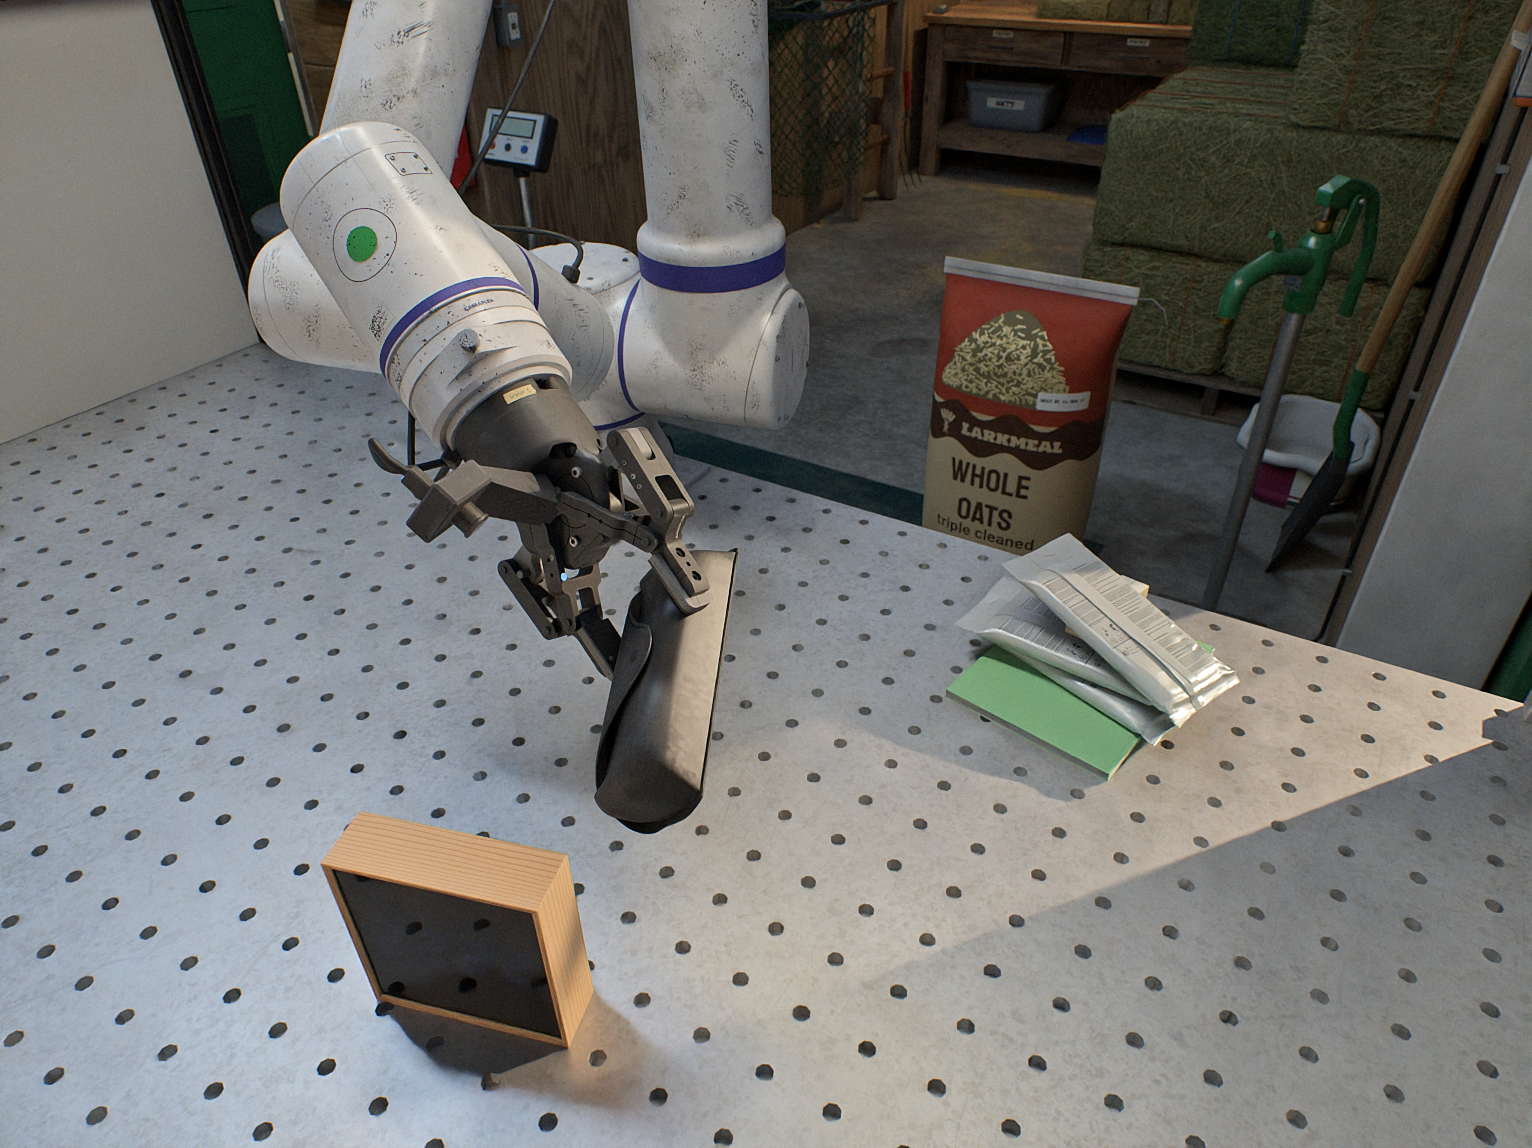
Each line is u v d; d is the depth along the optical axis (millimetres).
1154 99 2980
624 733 535
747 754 922
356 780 903
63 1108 668
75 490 1335
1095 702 942
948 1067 681
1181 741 927
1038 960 746
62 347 1477
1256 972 735
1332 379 2894
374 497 1308
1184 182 2828
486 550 1203
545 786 894
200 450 1421
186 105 1518
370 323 587
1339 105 2570
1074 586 959
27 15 1325
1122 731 925
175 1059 694
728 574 589
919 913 781
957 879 806
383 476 1352
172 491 1328
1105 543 2584
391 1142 647
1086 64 4871
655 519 549
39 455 1416
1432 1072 673
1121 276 3050
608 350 792
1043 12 4897
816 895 796
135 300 1544
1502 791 872
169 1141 650
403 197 591
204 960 757
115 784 904
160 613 1111
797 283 4198
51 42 1356
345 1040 704
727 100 943
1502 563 1564
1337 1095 662
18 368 1436
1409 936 757
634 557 1186
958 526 2362
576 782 897
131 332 1553
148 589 1148
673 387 1111
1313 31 2520
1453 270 2199
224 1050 699
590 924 777
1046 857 822
